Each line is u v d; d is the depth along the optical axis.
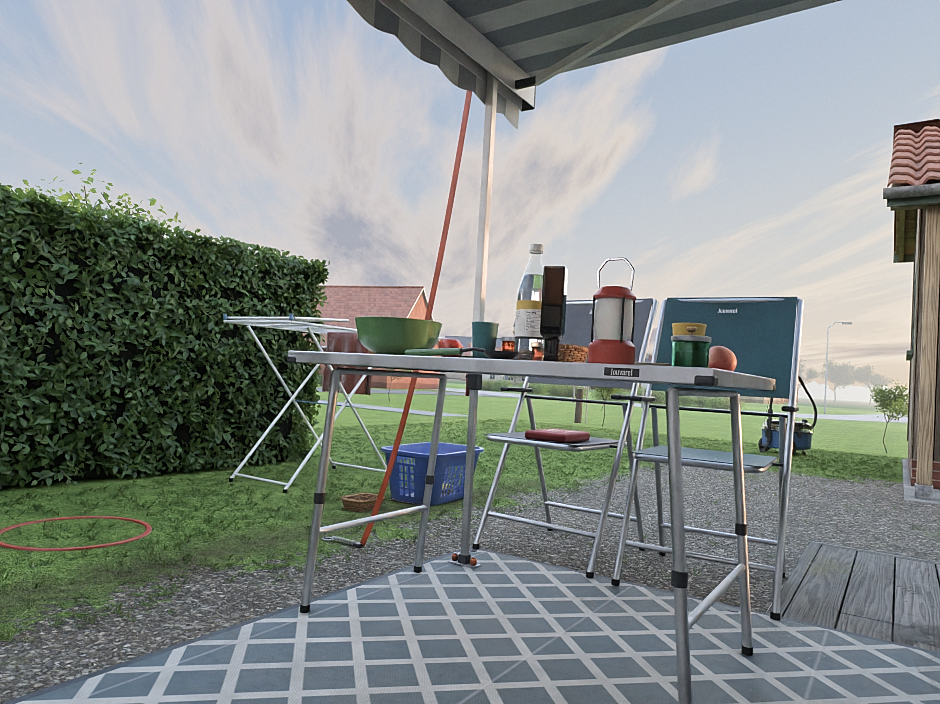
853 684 1.566
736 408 1.751
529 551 2.615
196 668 1.450
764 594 2.237
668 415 1.270
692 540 2.972
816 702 1.463
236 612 1.797
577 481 4.535
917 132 6.652
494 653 1.621
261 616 1.770
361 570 2.239
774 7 2.100
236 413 4.233
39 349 3.290
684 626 1.233
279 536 2.618
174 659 1.487
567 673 1.534
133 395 3.651
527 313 1.609
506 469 4.865
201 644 1.574
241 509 3.059
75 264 3.433
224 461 4.136
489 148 2.406
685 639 1.231
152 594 1.866
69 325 3.300
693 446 7.845
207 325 4.056
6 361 3.107
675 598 1.245
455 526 2.971
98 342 3.471
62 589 1.893
